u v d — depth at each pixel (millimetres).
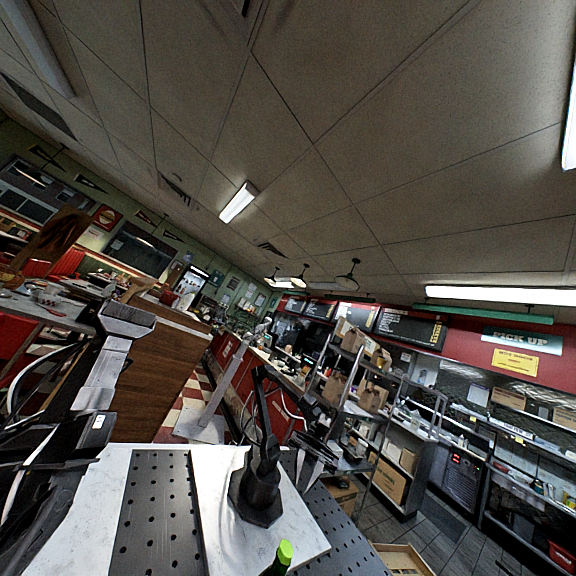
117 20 1205
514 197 1118
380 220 1724
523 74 743
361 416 1388
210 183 2409
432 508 2649
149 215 4610
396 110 1003
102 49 1426
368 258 2352
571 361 1730
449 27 721
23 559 192
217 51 1118
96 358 324
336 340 6632
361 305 3699
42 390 1516
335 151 1340
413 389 4591
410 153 1150
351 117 1118
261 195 2166
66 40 1488
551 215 1117
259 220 2707
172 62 1286
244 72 1153
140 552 389
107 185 4136
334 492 1355
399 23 764
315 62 975
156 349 1171
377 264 2383
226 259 5747
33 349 1925
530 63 716
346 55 906
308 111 1191
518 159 965
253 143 1583
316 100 1121
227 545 460
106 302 369
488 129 917
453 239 1563
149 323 425
